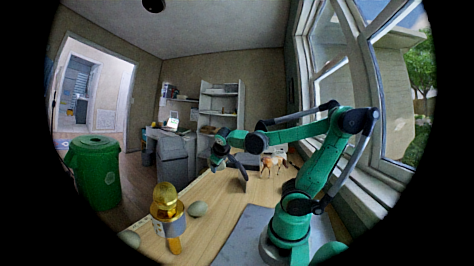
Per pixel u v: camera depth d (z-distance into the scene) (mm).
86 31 907
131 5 975
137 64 2058
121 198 563
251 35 1768
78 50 1309
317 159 169
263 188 437
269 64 2022
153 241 97
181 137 1325
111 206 384
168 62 2741
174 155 1073
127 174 999
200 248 121
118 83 2581
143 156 1427
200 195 357
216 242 149
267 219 235
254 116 1864
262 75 2006
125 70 2833
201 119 1757
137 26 1393
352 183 184
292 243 97
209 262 84
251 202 340
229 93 1655
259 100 1911
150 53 2402
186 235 153
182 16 1335
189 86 2352
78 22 732
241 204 327
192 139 1600
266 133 252
